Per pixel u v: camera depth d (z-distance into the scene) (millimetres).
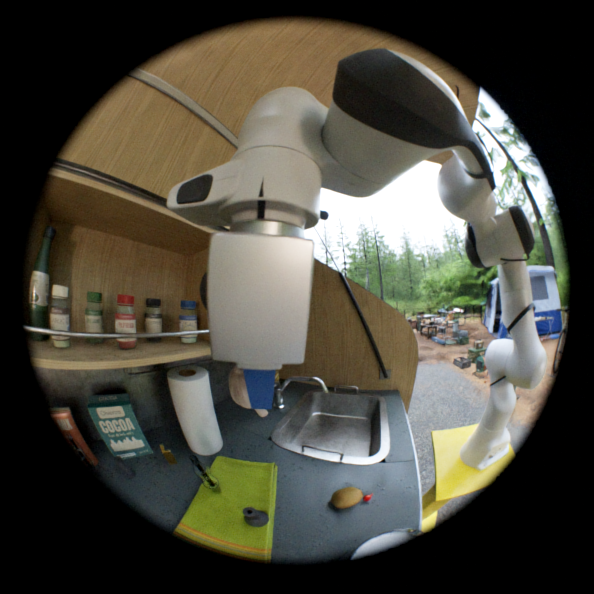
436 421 787
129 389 194
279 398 486
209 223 135
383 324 588
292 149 82
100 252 165
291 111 72
